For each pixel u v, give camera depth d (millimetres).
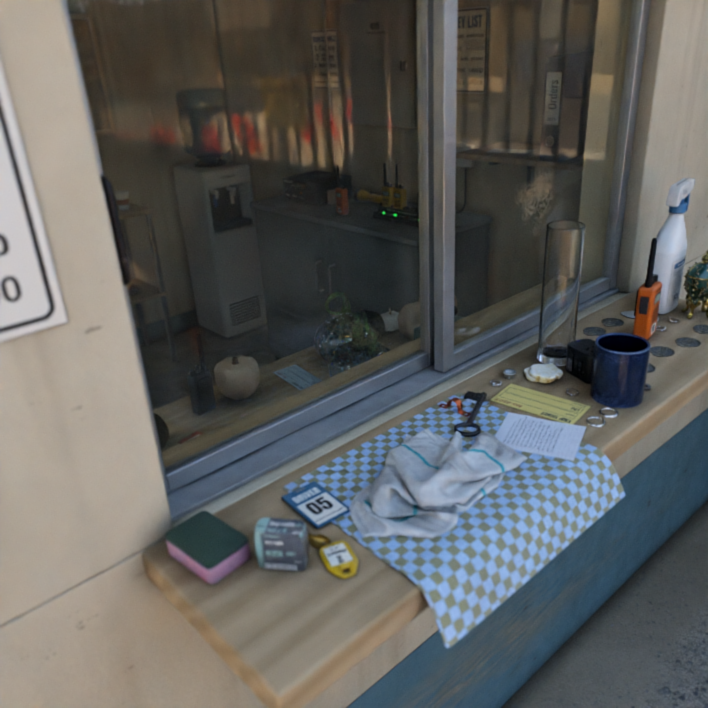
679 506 2337
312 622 776
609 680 1870
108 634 901
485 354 1361
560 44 2406
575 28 2350
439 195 1155
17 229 684
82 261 739
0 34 633
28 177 677
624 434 1097
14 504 766
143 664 955
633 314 1522
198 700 1048
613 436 1087
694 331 1428
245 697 1119
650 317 1375
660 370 1280
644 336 1394
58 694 876
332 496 976
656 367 1292
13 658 820
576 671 1900
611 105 1524
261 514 956
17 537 779
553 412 1160
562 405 1179
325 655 735
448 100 1091
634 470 1976
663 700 1811
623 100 1471
